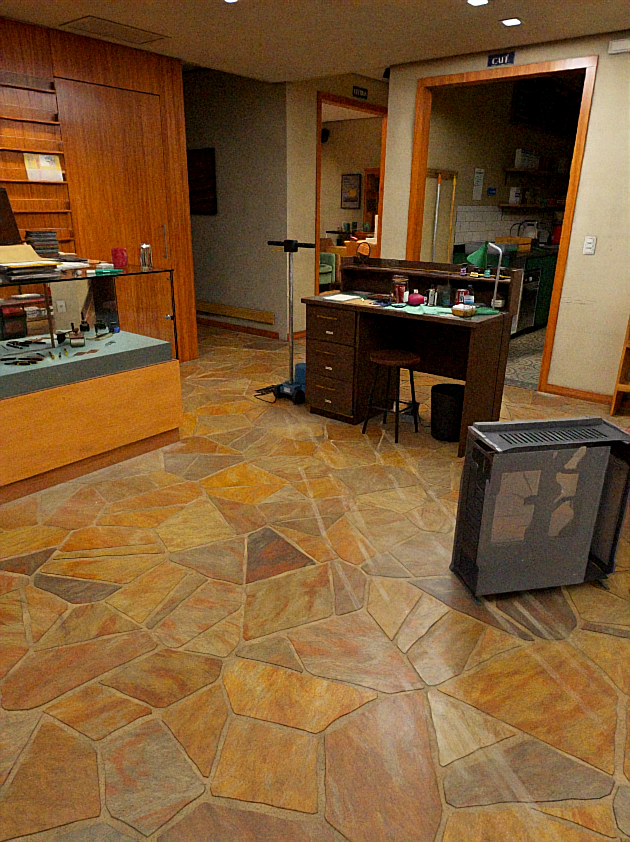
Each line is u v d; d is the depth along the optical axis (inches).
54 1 128.40
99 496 111.38
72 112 157.09
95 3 129.30
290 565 90.96
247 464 126.01
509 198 254.12
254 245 237.75
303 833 52.19
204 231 254.00
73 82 155.51
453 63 169.99
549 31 144.78
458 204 227.13
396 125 185.96
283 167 218.27
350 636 76.16
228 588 85.28
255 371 196.21
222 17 137.70
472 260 126.86
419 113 179.72
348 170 457.33
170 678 68.97
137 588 85.00
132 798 55.03
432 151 203.78
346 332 140.78
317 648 74.02
